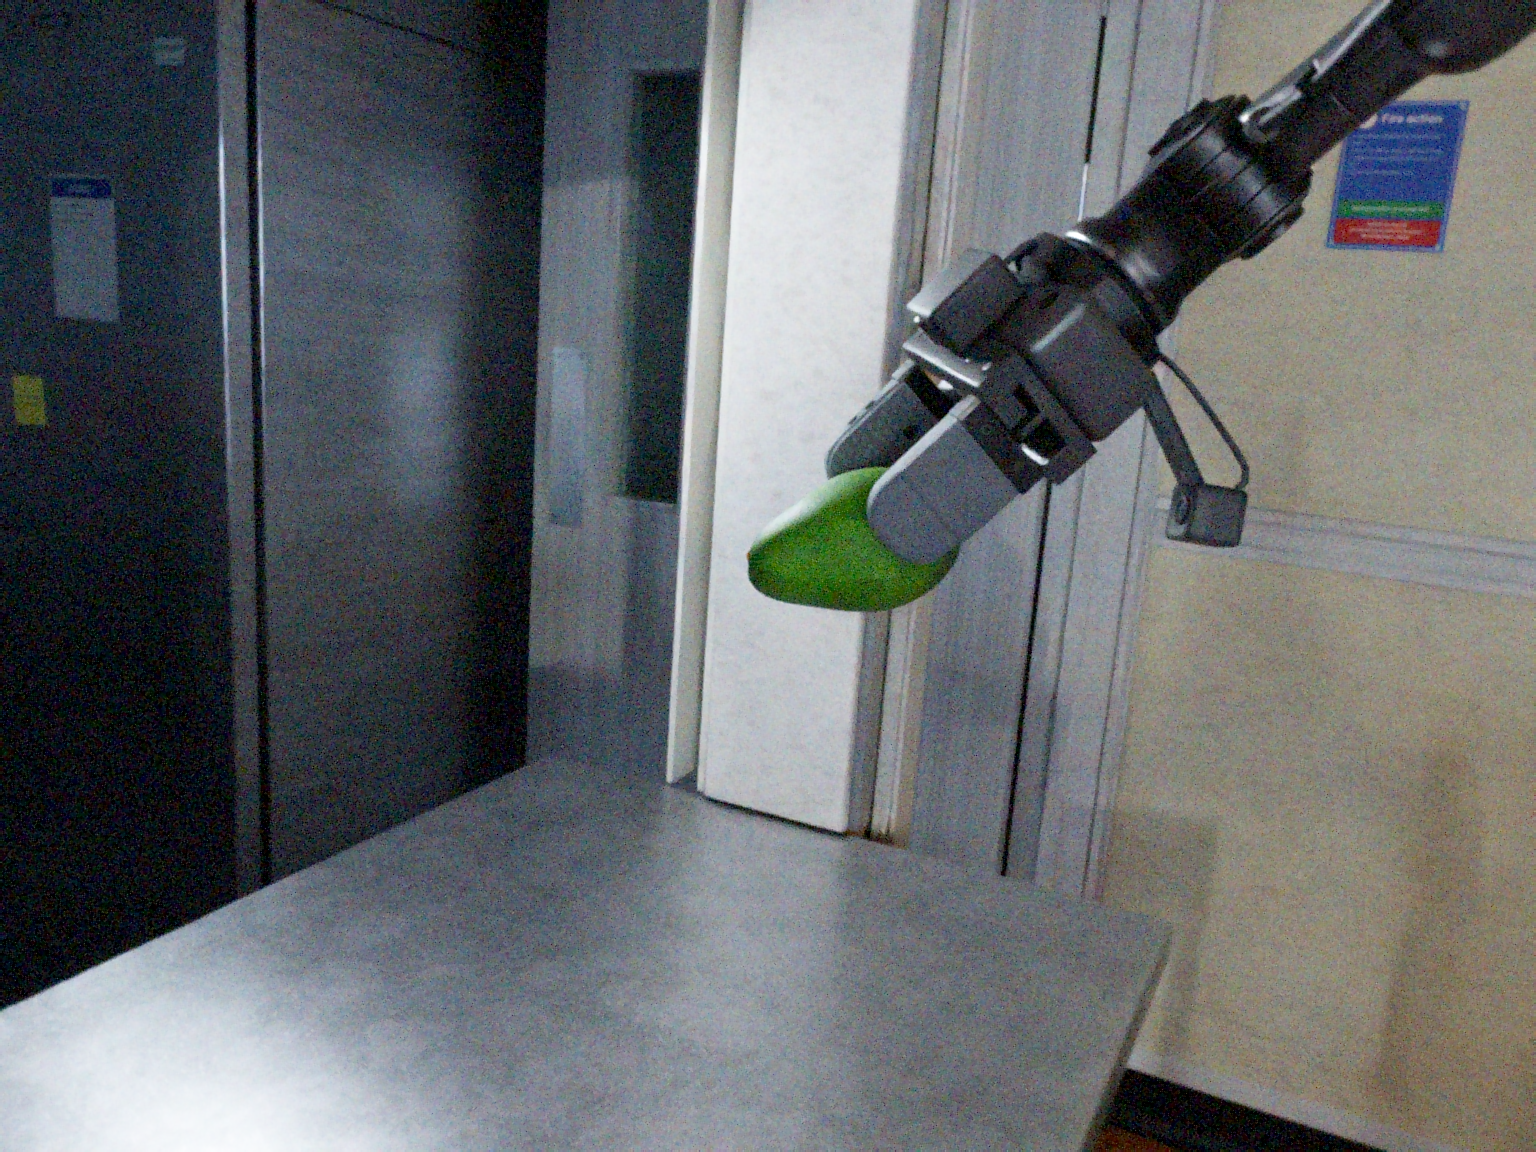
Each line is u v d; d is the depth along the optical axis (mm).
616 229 2095
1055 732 1946
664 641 2195
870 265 864
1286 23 1745
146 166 1748
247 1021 661
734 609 958
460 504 2224
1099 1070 671
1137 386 453
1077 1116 630
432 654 2220
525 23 2179
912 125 846
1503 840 1782
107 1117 579
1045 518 2013
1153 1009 2060
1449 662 1778
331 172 1848
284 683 1922
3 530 2036
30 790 2117
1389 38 392
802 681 941
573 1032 671
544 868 861
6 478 2010
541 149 2271
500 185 2187
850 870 891
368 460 2007
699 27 1978
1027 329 445
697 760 1061
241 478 1792
